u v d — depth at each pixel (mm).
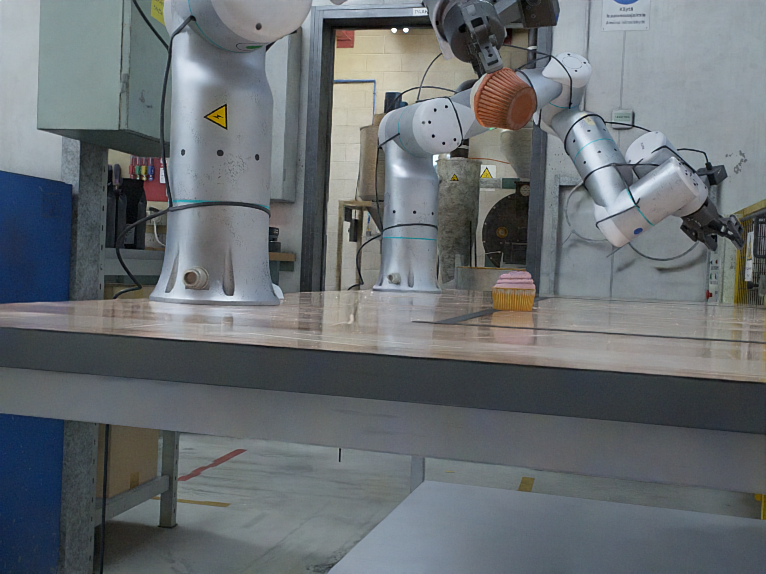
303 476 3380
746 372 507
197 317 775
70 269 2093
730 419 466
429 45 9466
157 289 1042
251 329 664
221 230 1020
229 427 560
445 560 1790
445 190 8048
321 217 4452
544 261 4094
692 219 1978
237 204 1023
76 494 2139
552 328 842
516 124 1060
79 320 679
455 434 518
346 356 527
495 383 501
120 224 2514
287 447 3899
